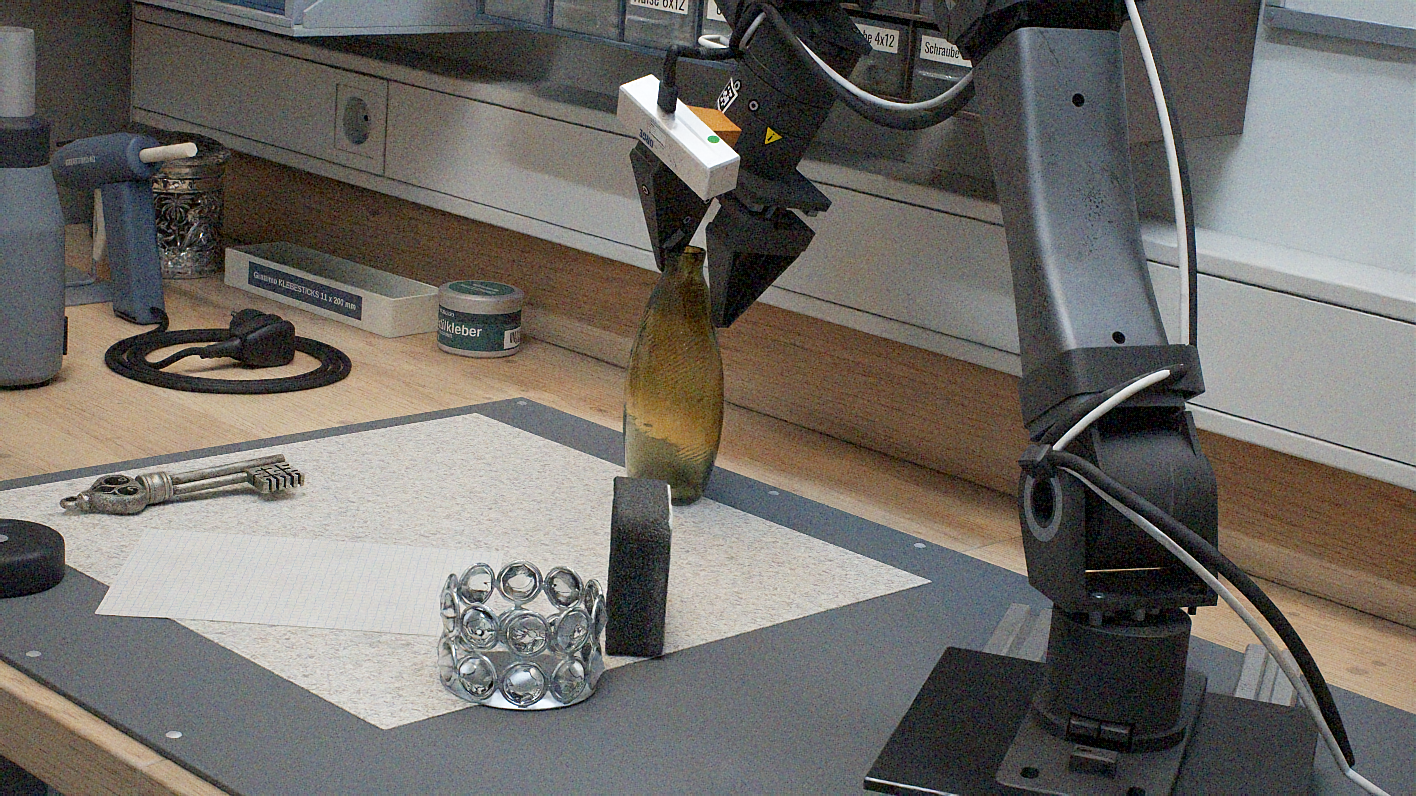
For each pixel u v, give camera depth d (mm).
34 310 1747
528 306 2038
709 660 1342
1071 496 1124
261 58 2176
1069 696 1146
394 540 1493
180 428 1704
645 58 1937
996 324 1636
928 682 1234
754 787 1182
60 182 2029
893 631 1411
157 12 2280
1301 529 1547
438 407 1811
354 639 1327
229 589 1385
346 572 1428
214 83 2231
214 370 1861
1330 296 1458
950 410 1735
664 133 1468
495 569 1455
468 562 1463
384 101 2059
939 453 1747
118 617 1333
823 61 1476
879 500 1673
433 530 1518
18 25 2272
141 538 1457
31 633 1300
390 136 2062
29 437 1655
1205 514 1140
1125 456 1133
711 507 1610
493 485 1618
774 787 1184
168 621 1333
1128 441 1142
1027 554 1162
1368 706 1355
